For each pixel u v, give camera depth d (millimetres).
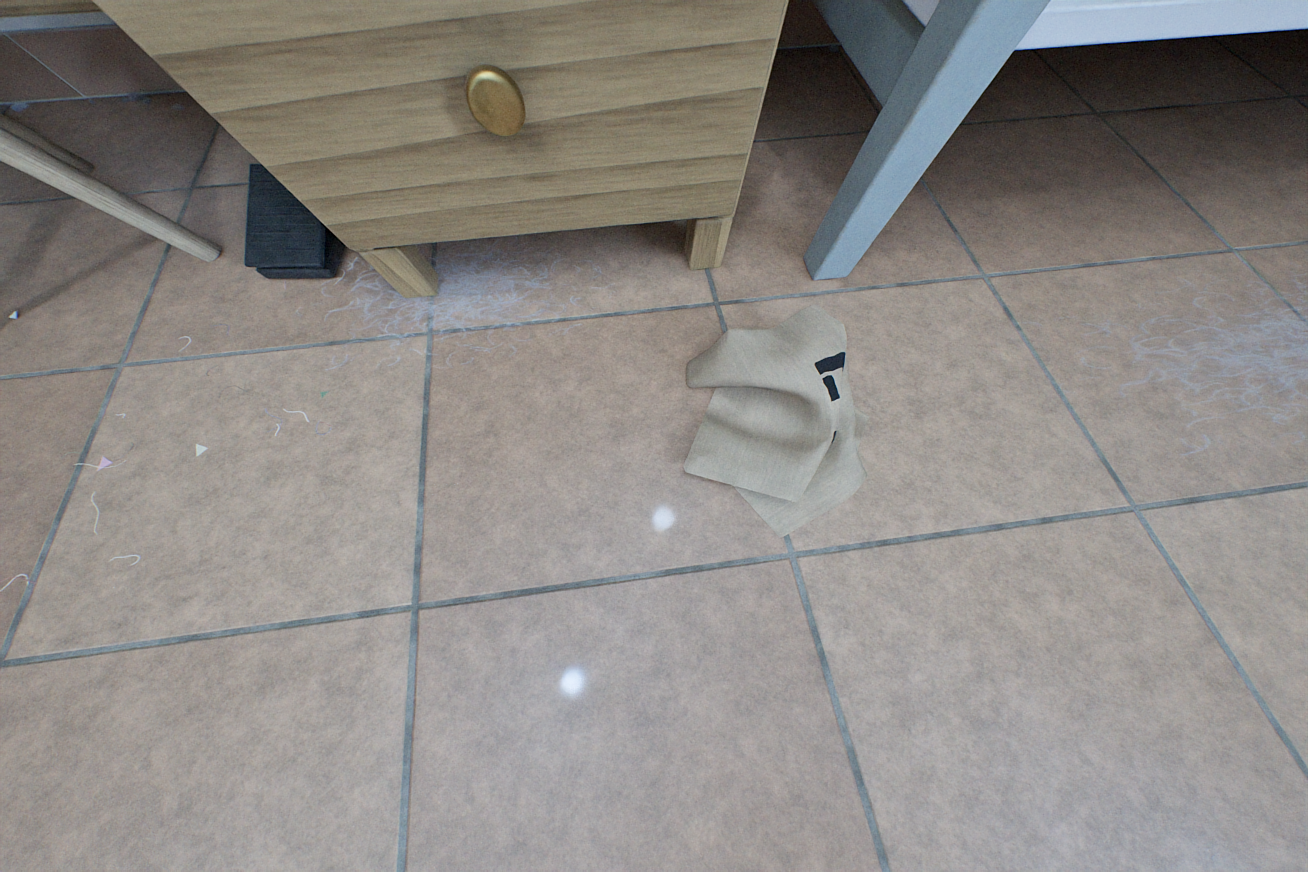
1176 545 314
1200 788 255
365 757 261
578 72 223
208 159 495
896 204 327
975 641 287
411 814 249
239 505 326
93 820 248
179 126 520
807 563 308
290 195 399
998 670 280
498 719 269
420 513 323
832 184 478
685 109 250
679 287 415
